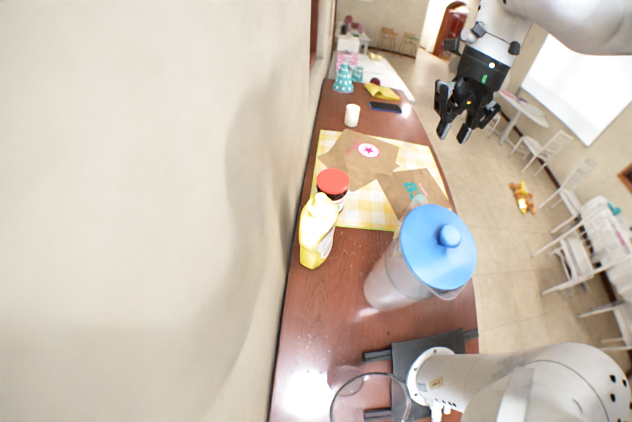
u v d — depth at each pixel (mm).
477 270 1278
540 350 106
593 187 1294
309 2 272
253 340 200
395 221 512
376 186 576
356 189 564
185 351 76
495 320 1032
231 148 125
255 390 197
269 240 262
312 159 629
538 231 1489
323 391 291
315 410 267
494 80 176
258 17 109
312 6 609
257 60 133
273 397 279
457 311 375
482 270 1275
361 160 631
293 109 317
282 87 224
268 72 164
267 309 270
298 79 317
